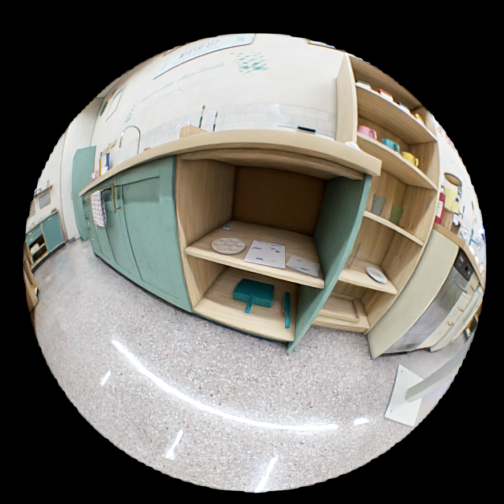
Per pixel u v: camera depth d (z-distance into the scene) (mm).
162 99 486
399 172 389
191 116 614
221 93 485
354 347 695
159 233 522
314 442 214
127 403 231
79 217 1141
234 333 775
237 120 610
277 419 360
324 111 444
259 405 426
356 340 741
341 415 321
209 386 481
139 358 485
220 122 632
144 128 679
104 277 889
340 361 621
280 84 385
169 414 291
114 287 839
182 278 608
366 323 767
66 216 957
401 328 453
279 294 938
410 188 440
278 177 760
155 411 274
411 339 421
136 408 236
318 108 447
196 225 603
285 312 736
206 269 805
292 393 482
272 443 241
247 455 176
